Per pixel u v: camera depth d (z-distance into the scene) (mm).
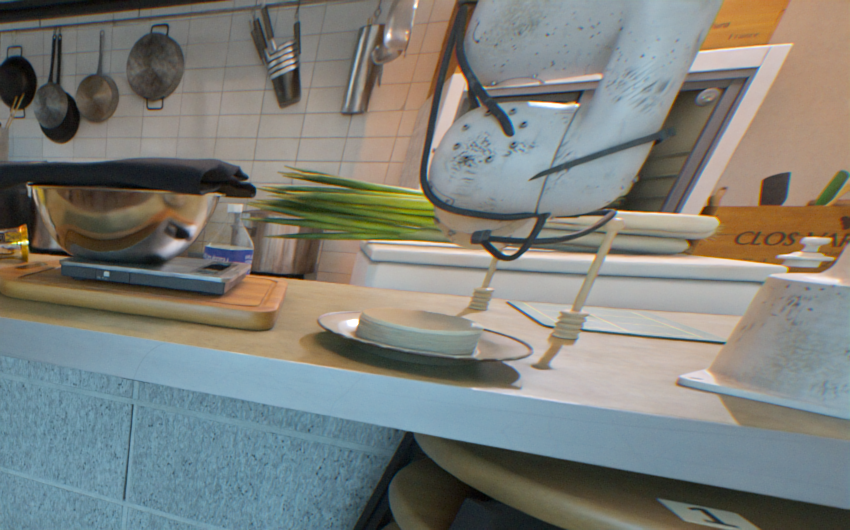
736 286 668
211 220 2682
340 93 2278
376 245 853
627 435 333
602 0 340
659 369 418
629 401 346
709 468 324
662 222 756
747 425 314
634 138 349
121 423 865
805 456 306
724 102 1467
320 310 598
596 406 334
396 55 1713
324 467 748
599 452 342
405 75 2171
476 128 395
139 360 455
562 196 379
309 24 2242
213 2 2356
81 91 2610
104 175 484
